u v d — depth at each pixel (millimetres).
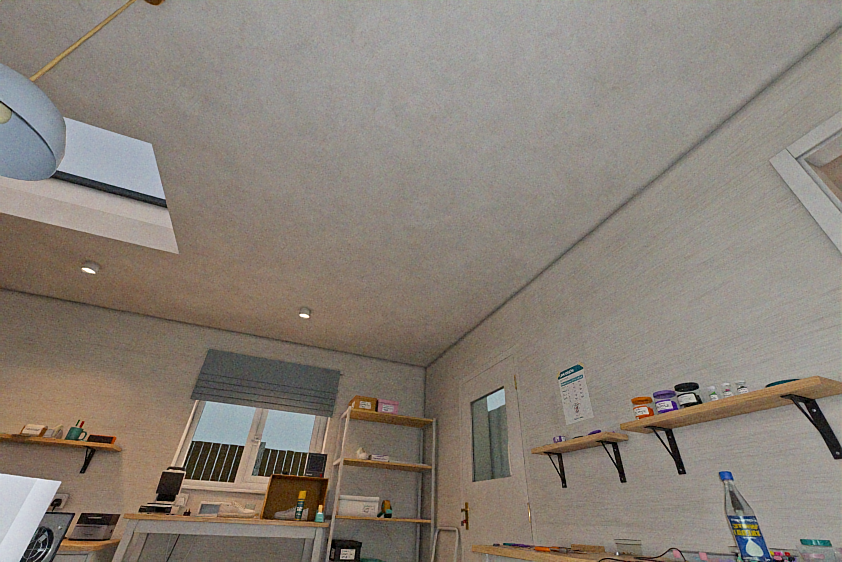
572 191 1970
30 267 2816
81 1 1320
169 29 1387
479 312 3123
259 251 2529
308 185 2010
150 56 1472
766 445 1197
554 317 2350
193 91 1587
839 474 1030
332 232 2331
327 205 2132
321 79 1522
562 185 1939
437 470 3347
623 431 1693
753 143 1470
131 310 3355
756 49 1363
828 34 1312
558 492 1962
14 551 446
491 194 2011
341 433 3548
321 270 2691
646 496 1520
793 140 1341
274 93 1581
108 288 3037
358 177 1949
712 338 1433
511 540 2208
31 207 2379
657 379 1602
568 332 2196
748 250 1391
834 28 1296
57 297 3204
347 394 3763
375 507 3048
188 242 2476
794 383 1056
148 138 1797
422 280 2748
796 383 1052
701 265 1545
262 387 3452
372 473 3469
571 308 2223
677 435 1465
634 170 1840
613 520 1629
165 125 1733
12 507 438
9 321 3013
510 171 1877
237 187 2043
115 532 2623
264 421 3501
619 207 2053
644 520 1503
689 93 1509
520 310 2733
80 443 2635
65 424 2819
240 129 1735
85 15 1358
